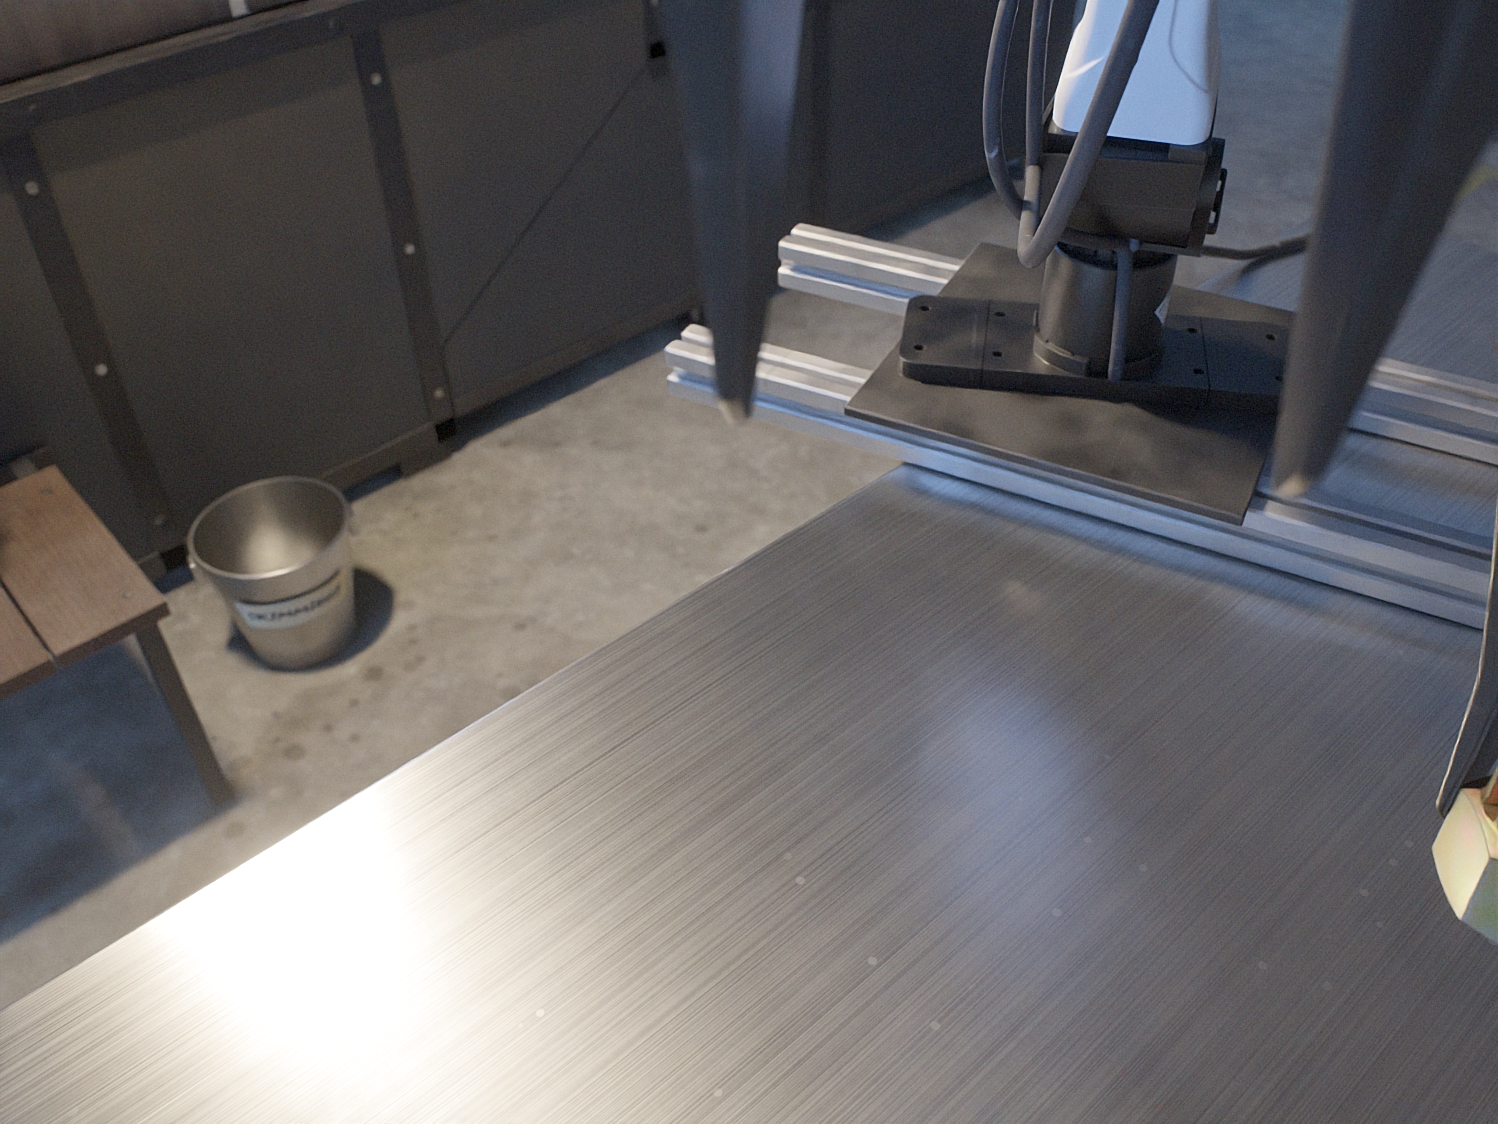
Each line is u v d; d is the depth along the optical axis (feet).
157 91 4.999
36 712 5.672
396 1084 1.395
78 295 5.237
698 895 1.572
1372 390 2.207
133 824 5.200
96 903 4.916
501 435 7.182
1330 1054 1.398
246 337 5.865
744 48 0.450
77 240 5.144
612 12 6.349
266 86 5.366
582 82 6.432
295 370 6.121
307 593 5.546
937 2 7.896
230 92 5.276
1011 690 1.816
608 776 1.714
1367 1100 1.357
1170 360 2.163
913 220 9.030
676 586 6.222
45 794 5.322
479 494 6.788
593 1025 1.445
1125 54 0.992
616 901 1.568
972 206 9.180
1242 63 11.215
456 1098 1.382
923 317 2.279
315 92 5.524
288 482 5.867
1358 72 0.512
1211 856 1.599
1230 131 10.116
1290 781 1.684
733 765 1.724
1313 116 10.330
